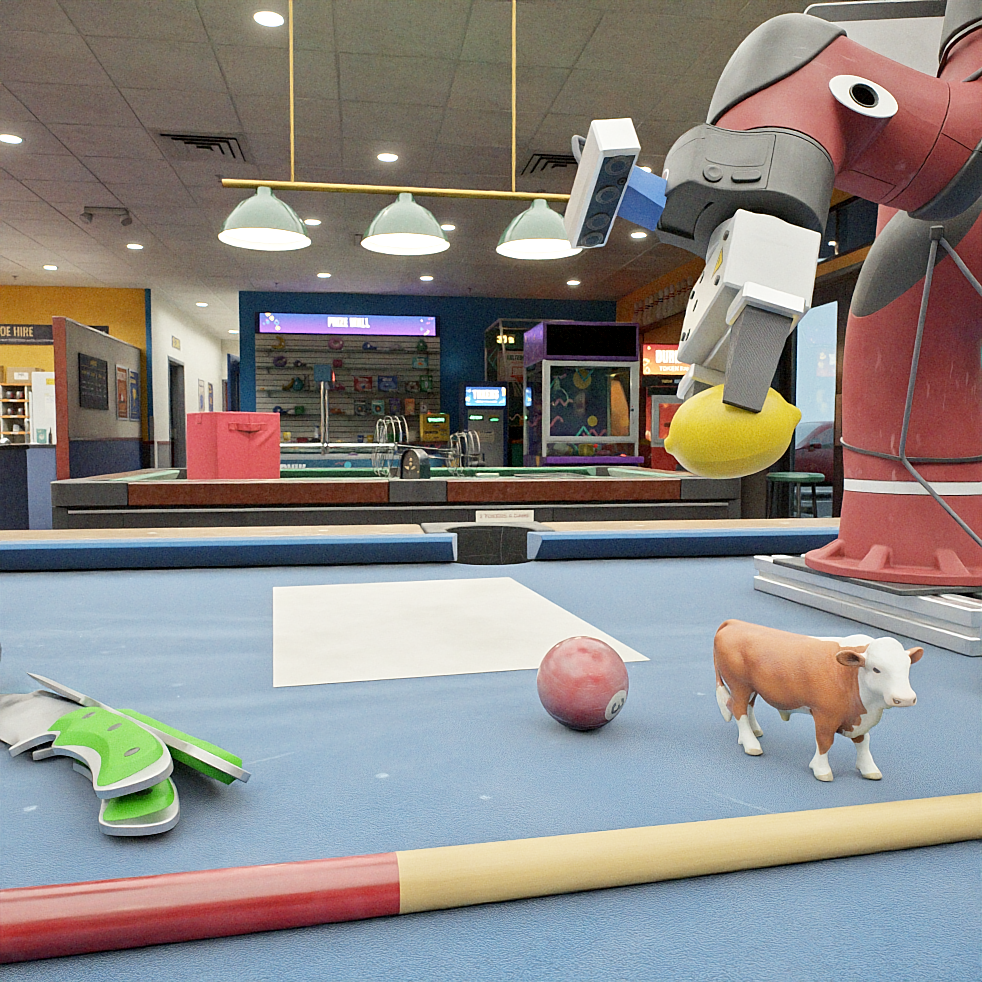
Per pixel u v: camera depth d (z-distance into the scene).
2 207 6.979
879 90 0.526
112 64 4.321
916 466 0.789
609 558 1.259
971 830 0.363
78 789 0.425
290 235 3.359
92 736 0.425
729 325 0.486
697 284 0.537
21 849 0.362
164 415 11.444
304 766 0.456
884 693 0.399
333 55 4.225
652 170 6.006
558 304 11.576
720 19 3.869
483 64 4.330
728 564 1.198
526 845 0.324
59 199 6.754
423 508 2.817
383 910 0.305
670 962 0.284
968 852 0.360
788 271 0.464
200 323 13.987
